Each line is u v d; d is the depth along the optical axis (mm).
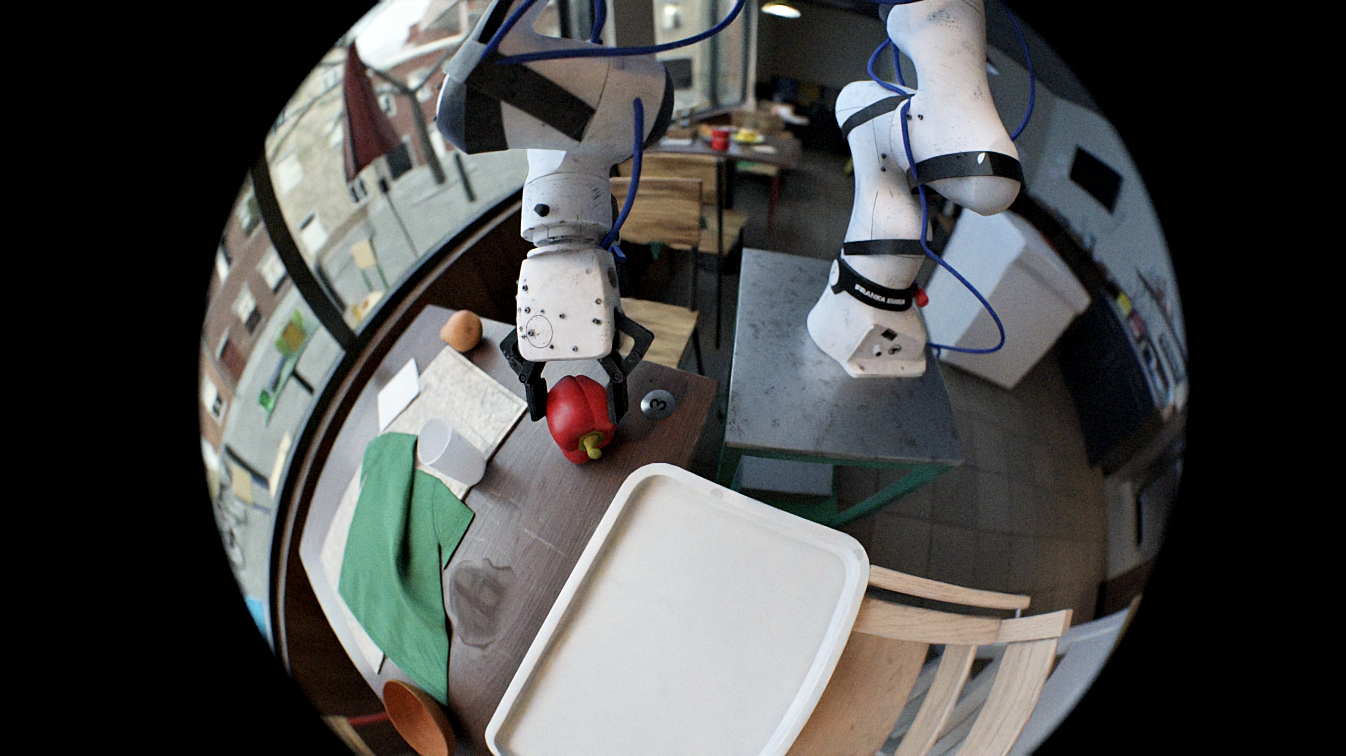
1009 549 759
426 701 108
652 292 1636
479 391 378
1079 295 529
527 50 83
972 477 990
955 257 1203
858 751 187
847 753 190
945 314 1303
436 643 183
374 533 241
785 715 164
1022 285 754
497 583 244
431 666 161
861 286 341
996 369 1141
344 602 159
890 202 260
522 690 164
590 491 310
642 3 576
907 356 413
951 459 337
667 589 244
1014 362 1041
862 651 308
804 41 2487
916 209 258
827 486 725
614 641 213
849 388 408
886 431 369
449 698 142
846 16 1744
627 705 174
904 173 243
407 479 285
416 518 266
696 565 257
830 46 2402
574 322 253
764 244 1926
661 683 190
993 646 355
